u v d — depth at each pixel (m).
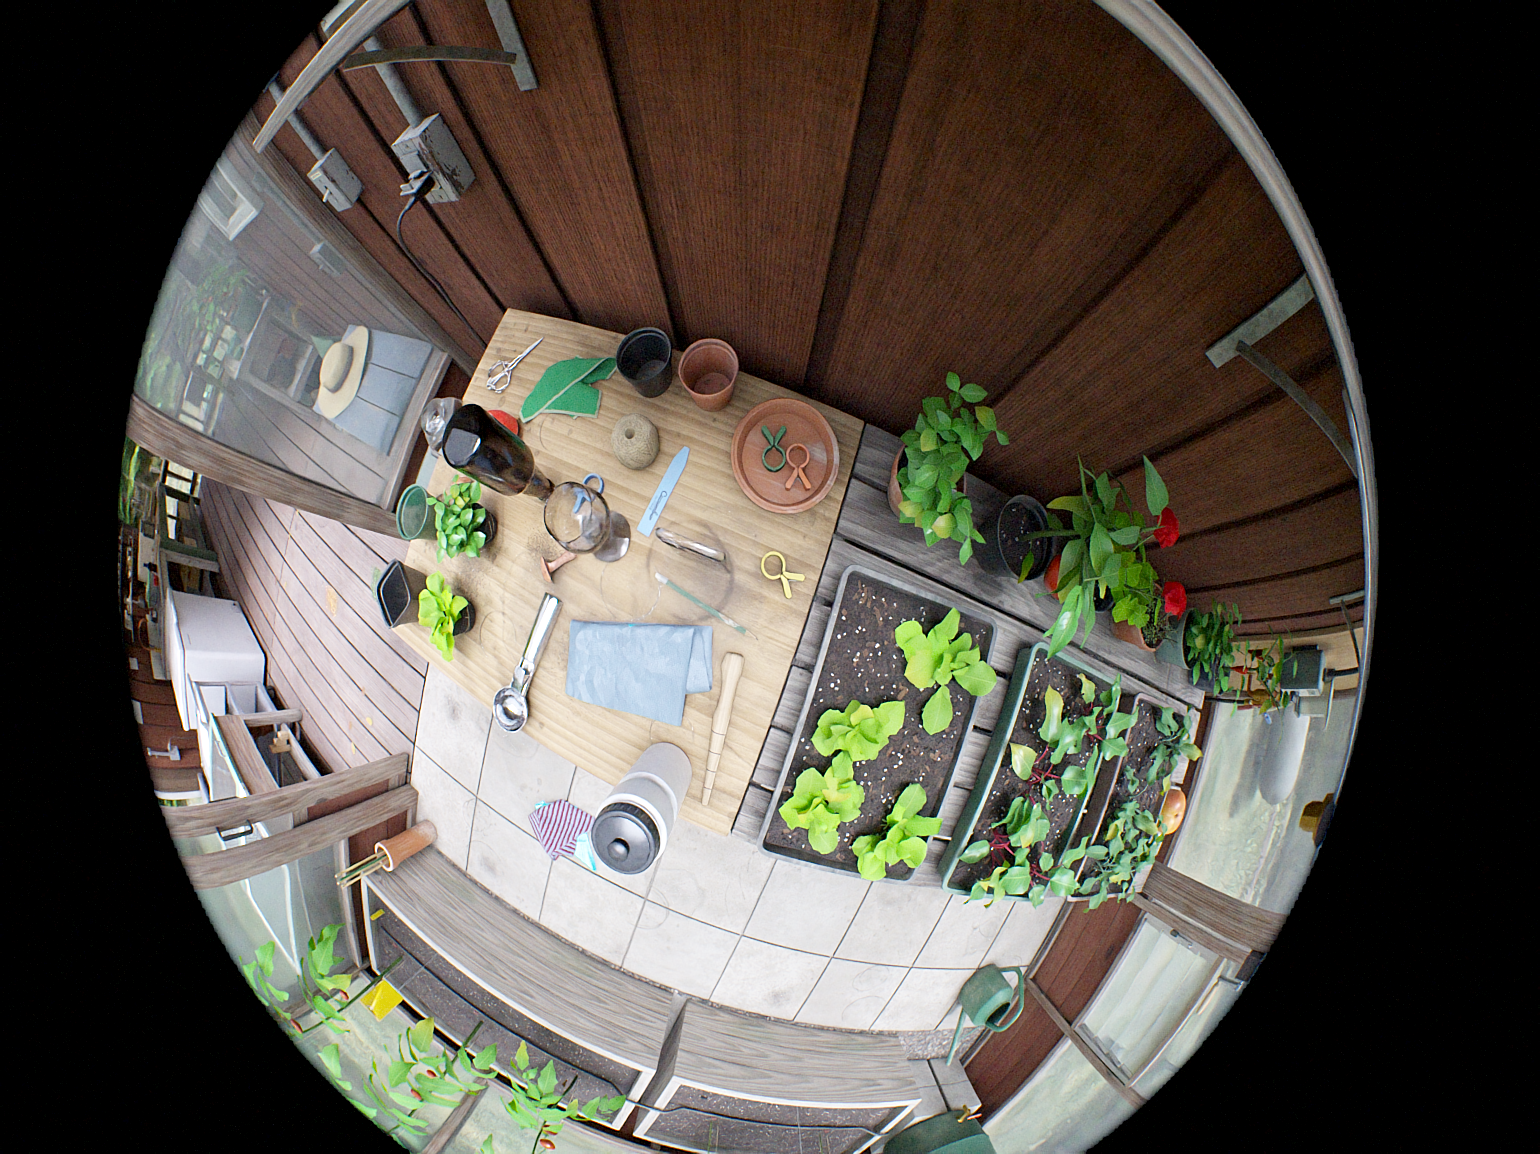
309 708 1.305
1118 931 0.791
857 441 0.603
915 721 0.510
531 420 0.615
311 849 0.607
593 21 0.167
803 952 1.196
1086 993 0.727
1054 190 0.190
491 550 0.589
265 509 1.459
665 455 0.603
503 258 0.545
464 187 0.349
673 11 0.160
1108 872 0.438
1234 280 0.115
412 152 0.259
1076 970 0.865
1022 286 0.291
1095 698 0.502
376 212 0.420
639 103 0.252
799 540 0.586
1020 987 0.914
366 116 0.211
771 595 0.577
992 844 0.468
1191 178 0.093
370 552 1.409
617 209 0.400
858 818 0.498
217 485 1.521
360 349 1.014
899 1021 1.117
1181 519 0.398
